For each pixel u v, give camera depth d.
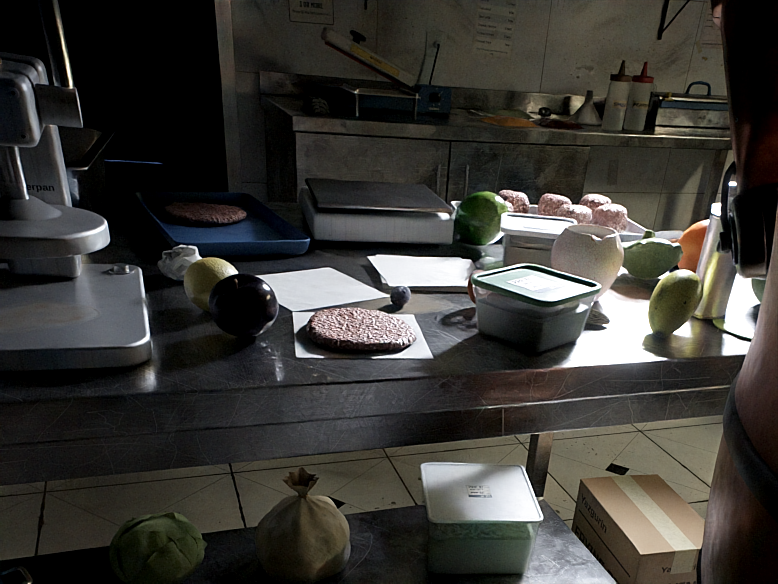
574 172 2.656
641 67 3.155
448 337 0.816
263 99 2.648
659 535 1.606
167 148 6.031
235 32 2.606
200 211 1.136
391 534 1.587
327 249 1.082
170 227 1.089
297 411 0.688
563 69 3.046
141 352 0.675
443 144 2.452
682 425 2.755
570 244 0.929
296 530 1.375
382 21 2.742
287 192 2.492
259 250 1.007
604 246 0.923
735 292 1.067
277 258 1.018
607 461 2.464
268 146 2.724
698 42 3.190
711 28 3.183
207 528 1.955
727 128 3.123
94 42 5.674
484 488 1.525
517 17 2.896
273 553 1.393
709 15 3.155
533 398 0.774
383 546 1.547
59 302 0.735
